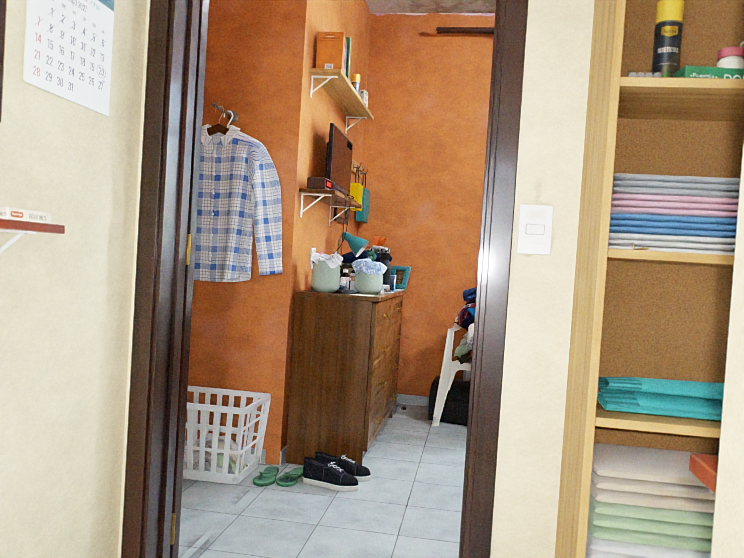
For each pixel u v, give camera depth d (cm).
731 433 47.8
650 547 132.2
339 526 255.9
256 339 328.0
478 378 161.6
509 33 157.8
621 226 137.9
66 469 152.0
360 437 324.5
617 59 126.6
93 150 154.1
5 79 124.6
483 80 477.9
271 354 326.9
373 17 489.6
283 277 325.2
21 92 129.1
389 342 385.1
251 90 326.0
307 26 324.5
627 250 128.2
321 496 287.2
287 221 324.3
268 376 327.4
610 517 133.1
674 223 135.8
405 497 292.6
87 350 157.1
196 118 190.6
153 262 173.2
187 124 181.6
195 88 190.4
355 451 325.0
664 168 152.3
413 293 488.8
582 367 136.9
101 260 160.4
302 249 343.1
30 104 131.9
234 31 326.8
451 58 481.2
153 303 173.9
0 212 117.2
